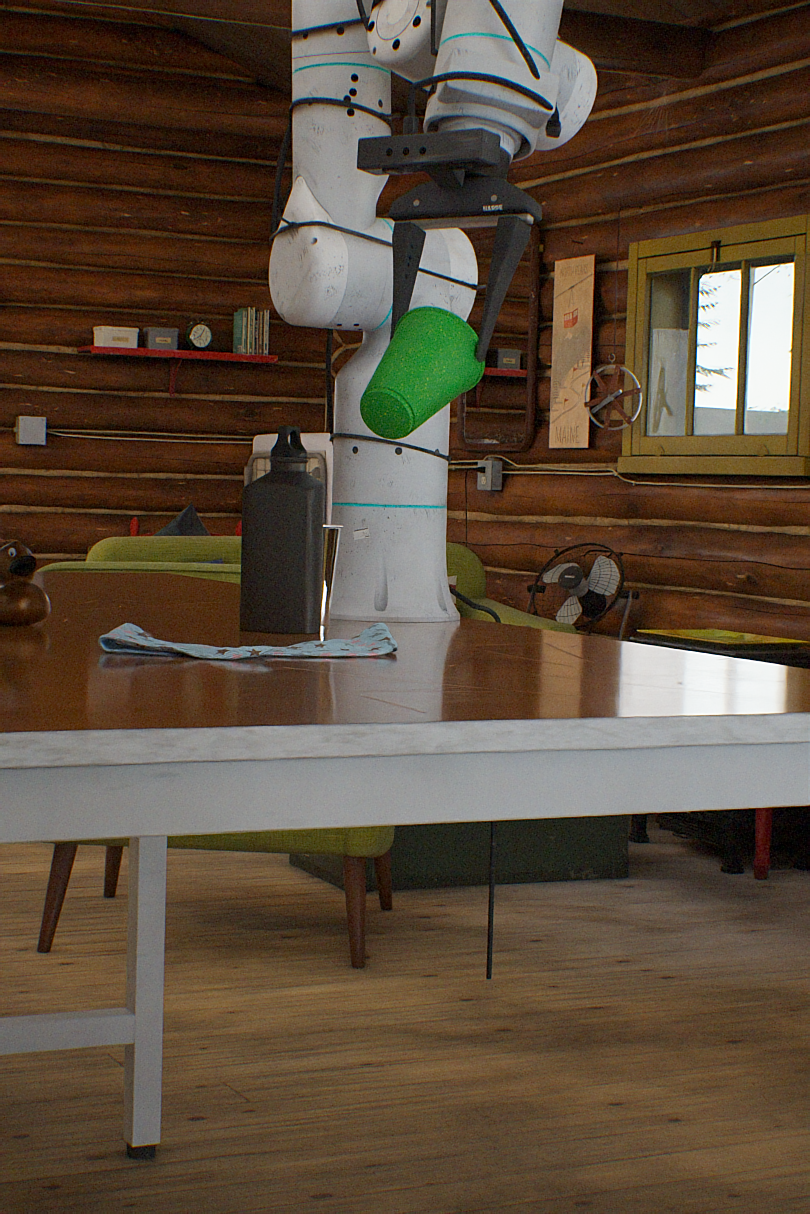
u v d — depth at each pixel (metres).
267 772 1.269
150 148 8.600
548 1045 3.936
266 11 5.912
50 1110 3.445
